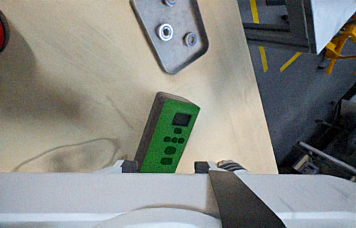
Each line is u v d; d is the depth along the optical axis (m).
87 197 0.078
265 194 0.086
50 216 0.067
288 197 0.084
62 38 0.173
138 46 0.209
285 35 0.464
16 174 0.096
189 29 0.230
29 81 0.173
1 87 0.164
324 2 0.374
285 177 0.104
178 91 0.258
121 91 0.219
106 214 0.069
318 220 0.073
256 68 1.680
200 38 0.242
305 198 0.084
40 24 0.162
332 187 0.095
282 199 0.082
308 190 0.091
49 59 0.174
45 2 0.158
